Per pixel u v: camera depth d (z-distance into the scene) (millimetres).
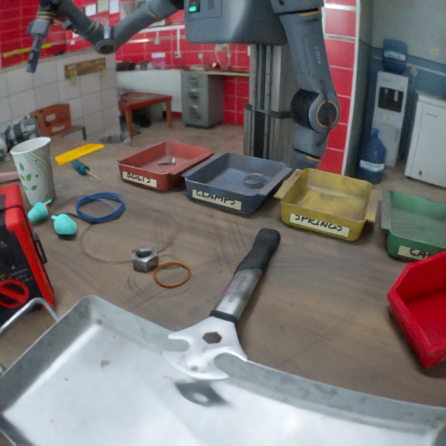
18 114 2102
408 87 2911
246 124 983
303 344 293
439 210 471
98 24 859
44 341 251
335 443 199
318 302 341
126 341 290
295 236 450
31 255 272
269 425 218
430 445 176
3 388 203
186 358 239
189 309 334
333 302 340
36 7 3878
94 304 304
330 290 357
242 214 500
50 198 533
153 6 803
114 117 3106
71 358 265
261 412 229
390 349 278
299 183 537
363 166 2631
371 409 209
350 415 217
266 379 241
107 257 405
